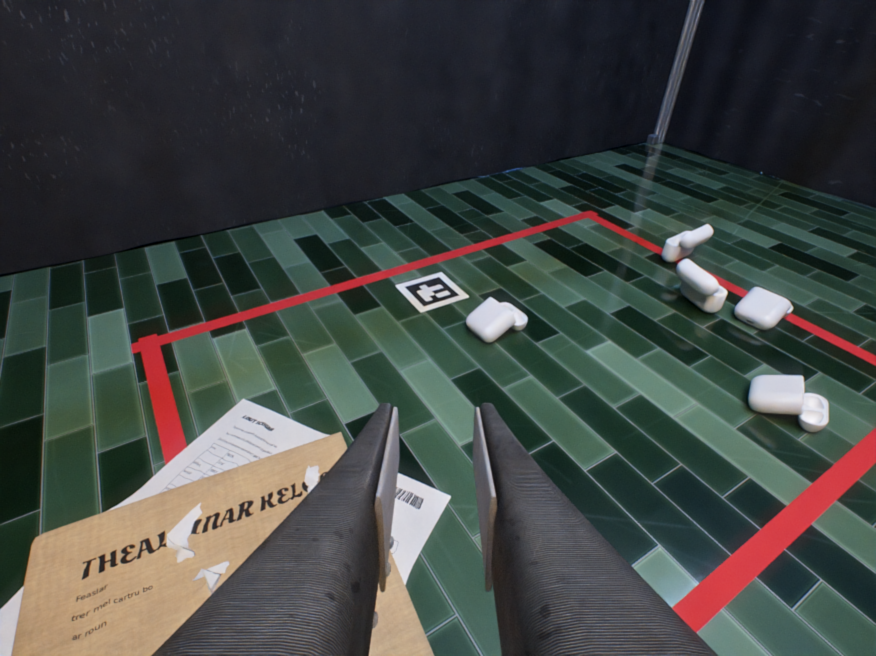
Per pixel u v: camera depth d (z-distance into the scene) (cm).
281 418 42.1
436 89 77.1
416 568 32.0
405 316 54.6
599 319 54.9
